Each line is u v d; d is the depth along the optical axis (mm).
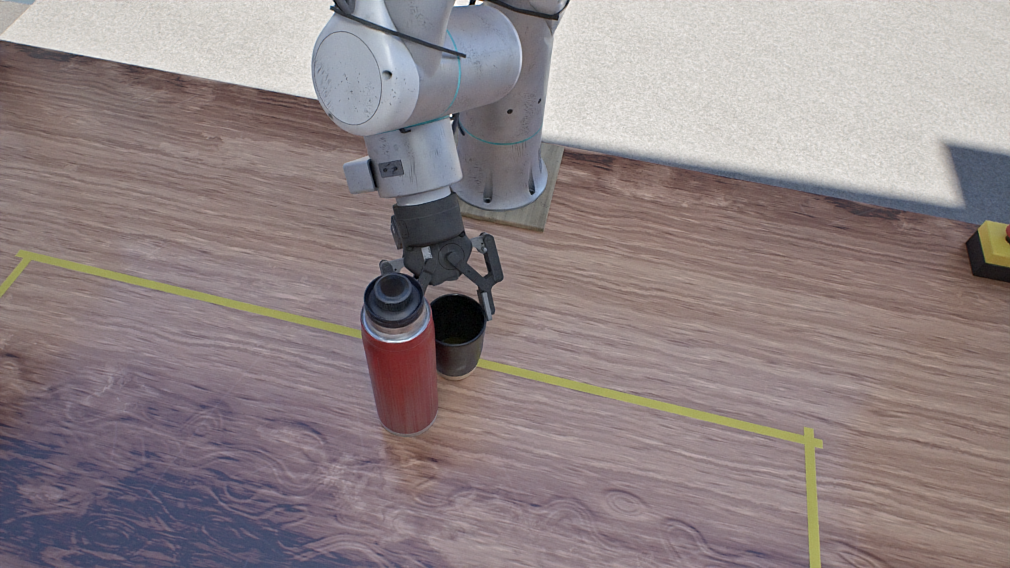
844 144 2417
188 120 1174
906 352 969
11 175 1084
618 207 1104
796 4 2913
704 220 1096
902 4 2950
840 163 2360
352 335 944
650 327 974
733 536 810
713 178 1151
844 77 2638
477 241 834
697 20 2812
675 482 844
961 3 2976
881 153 2398
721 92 2551
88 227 1031
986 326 1001
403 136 739
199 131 1160
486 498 822
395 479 831
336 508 807
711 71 2621
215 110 1192
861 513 833
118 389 882
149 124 1164
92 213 1047
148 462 829
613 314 984
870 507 837
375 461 842
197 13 2685
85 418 857
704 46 2711
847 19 2865
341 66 585
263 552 775
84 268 988
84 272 984
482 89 680
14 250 1001
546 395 905
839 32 2808
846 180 2313
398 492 822
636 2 2867
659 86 2555
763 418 900
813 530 818
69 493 803
